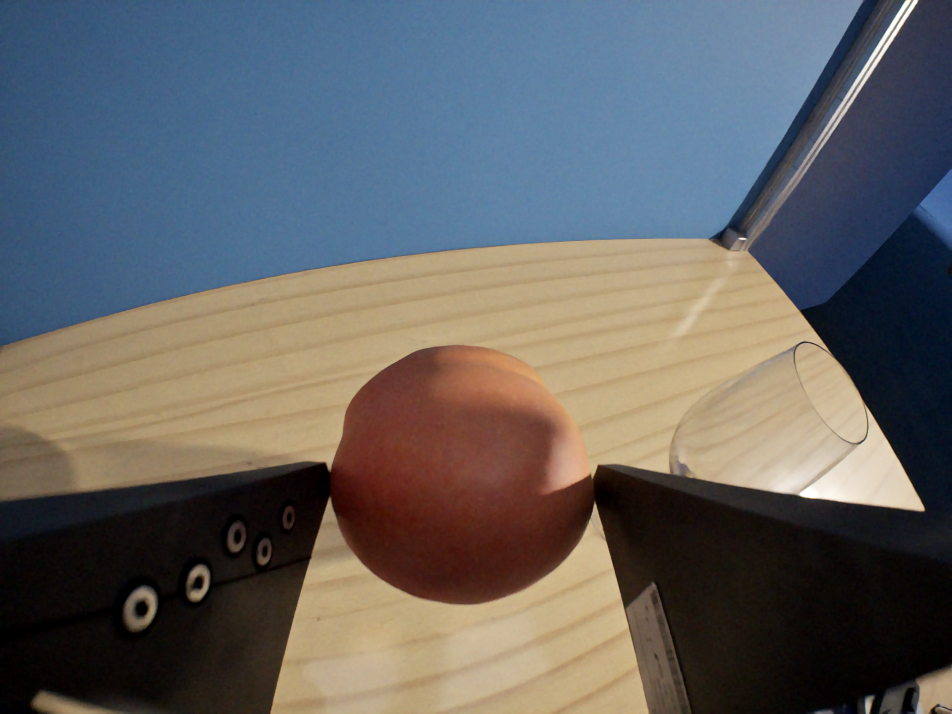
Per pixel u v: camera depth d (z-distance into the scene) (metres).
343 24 0.214
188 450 0.269
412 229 0.426
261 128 0.261
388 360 0.362
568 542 0.082
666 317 0.472
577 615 0.249
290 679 0.187
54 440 0.230
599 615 0.250
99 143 0.192
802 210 0.893
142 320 0.334
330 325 0.376
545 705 0.203
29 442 0.219
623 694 0.210
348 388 0.337
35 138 0.154
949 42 0.383
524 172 0.406
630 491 0.077
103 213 0.240
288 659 0.195
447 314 0.409
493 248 0.492
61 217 0.215
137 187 0.242
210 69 0.198
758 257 1.057
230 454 0.277
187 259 0.331
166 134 0.221
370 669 0.204
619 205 0.499
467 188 0.402
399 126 0.312
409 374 0.094
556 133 0.371
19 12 0.090
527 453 0.077
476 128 0.340
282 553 0.067
